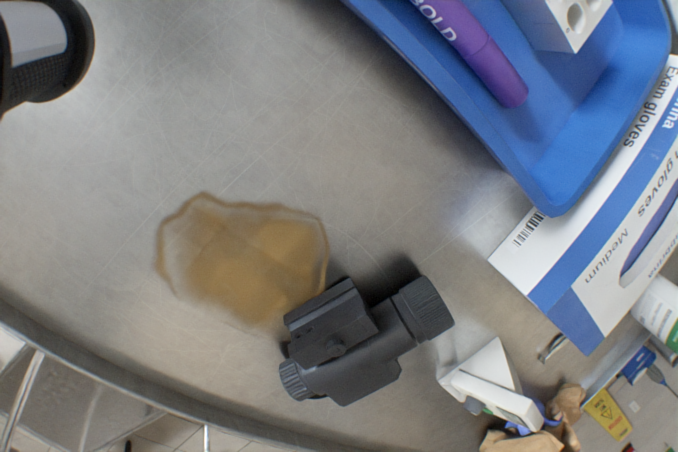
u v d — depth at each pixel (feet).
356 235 0.703
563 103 0.688
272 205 0.633
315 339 0.641
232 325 0.723
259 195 0.618
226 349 0.748
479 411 0.894
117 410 3.377
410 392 0.997
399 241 0.736
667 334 1.029
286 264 0.689
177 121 0.529
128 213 0.568
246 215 0.628
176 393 0.767
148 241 0.599
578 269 0.625
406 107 0.616
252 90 0.540
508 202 0.772
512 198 0.770
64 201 0.525
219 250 0.643
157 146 0.536
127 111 0.499
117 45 0.452
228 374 0.783
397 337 0.685
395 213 0.705
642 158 0.606
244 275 0.676
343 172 0.640
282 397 0.863
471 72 0.608
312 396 0.791
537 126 0.695
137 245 0.596
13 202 0.493
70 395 3.131
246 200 0.616
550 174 0.678
